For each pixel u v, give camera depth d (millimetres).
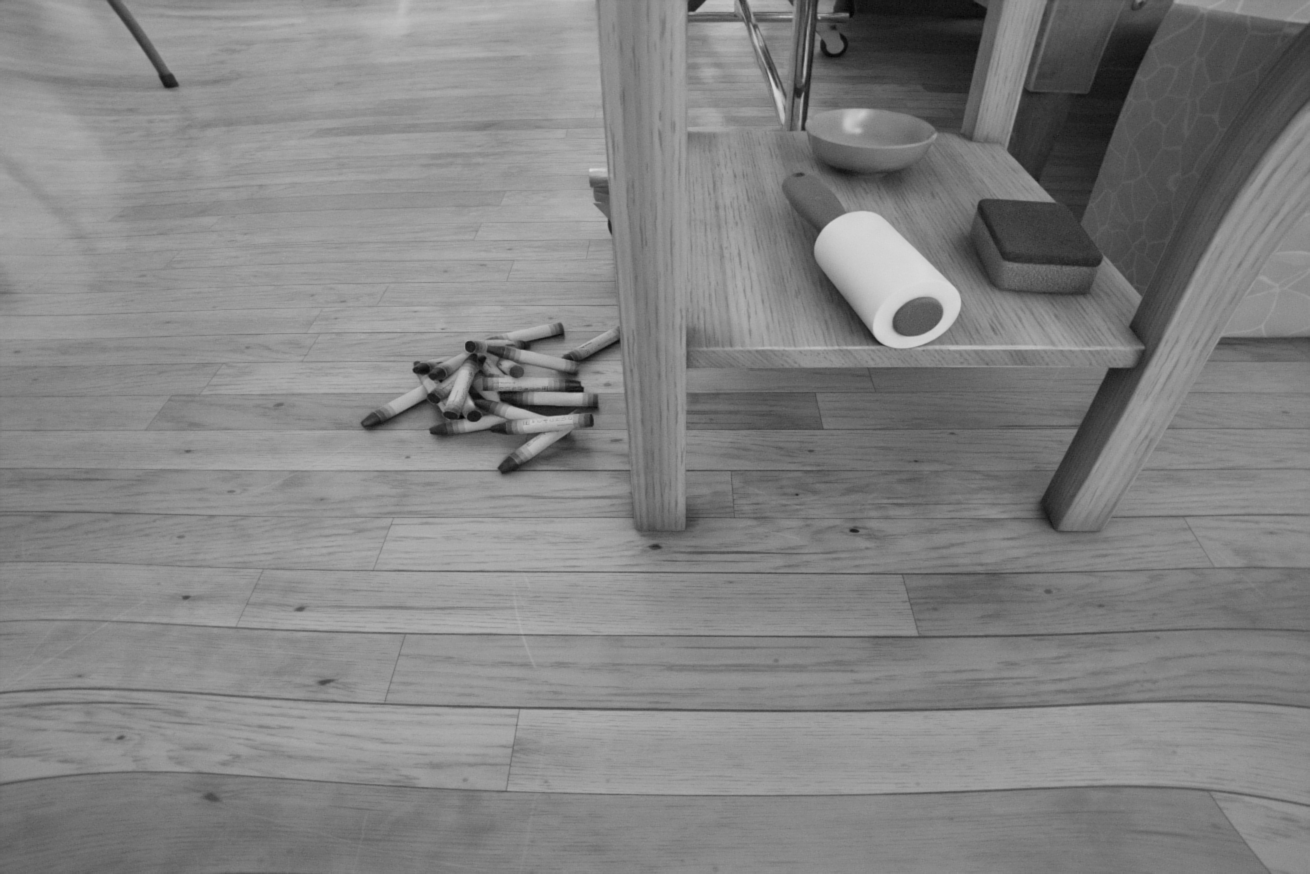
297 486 631
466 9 2231
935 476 624
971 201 619
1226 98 671
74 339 824
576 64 1645
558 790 431
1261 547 554
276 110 1476
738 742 452
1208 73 694
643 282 416
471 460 651
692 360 468
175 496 624
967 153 705
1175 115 734
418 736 458
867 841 403
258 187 1150
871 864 393
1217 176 381
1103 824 404
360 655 503
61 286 925
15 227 1069
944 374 732
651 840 407
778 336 469
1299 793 420
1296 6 768
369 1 2452
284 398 726
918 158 636
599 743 453
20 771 444
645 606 530
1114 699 462
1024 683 475
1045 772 428
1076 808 411
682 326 437
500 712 470
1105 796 415
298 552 575
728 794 427
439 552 572
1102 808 410
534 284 886
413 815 419
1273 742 440
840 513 594
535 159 1196
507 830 413
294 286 897
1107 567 545
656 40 323
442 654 503
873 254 453
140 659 499
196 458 661
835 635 508
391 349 787
